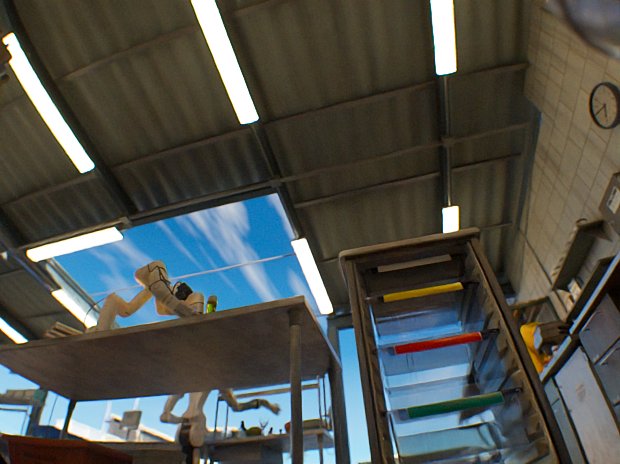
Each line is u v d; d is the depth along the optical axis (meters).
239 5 2.429
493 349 1.094
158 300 1.615
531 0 2.467
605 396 1.584
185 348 1.447
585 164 2.324
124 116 2.907
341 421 3.671
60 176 3.278
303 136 3.136
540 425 0.836
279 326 1.359
